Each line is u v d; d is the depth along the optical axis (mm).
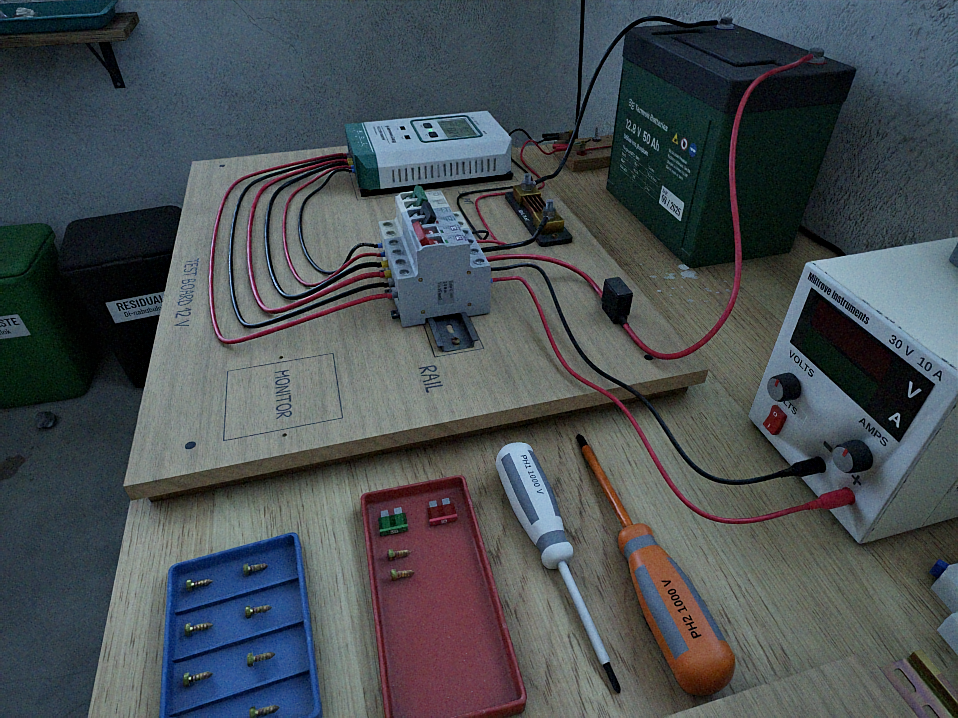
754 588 391
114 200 1654
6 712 1060
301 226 692
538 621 375
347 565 404
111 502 1402
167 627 358
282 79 1586
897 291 383
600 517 433
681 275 679
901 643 363
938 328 353
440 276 523
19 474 1466
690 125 641
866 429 384
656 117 700
